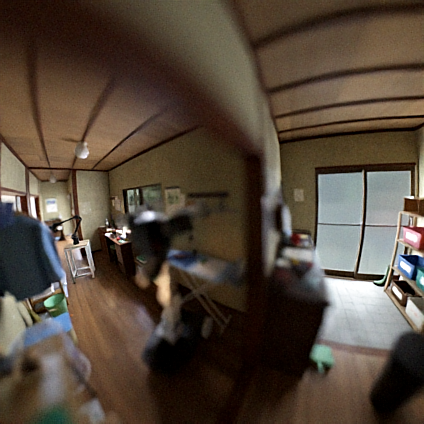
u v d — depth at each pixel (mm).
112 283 1900
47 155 1519
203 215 1024
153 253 798
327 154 1714
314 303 601
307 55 554
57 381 235
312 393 499
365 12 237
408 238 953
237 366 812
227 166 1340
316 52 522
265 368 765
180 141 1679
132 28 88
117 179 3009
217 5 257
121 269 2164
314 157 1820
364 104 846
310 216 1919
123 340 987
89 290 1637
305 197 1943
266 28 437
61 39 70
